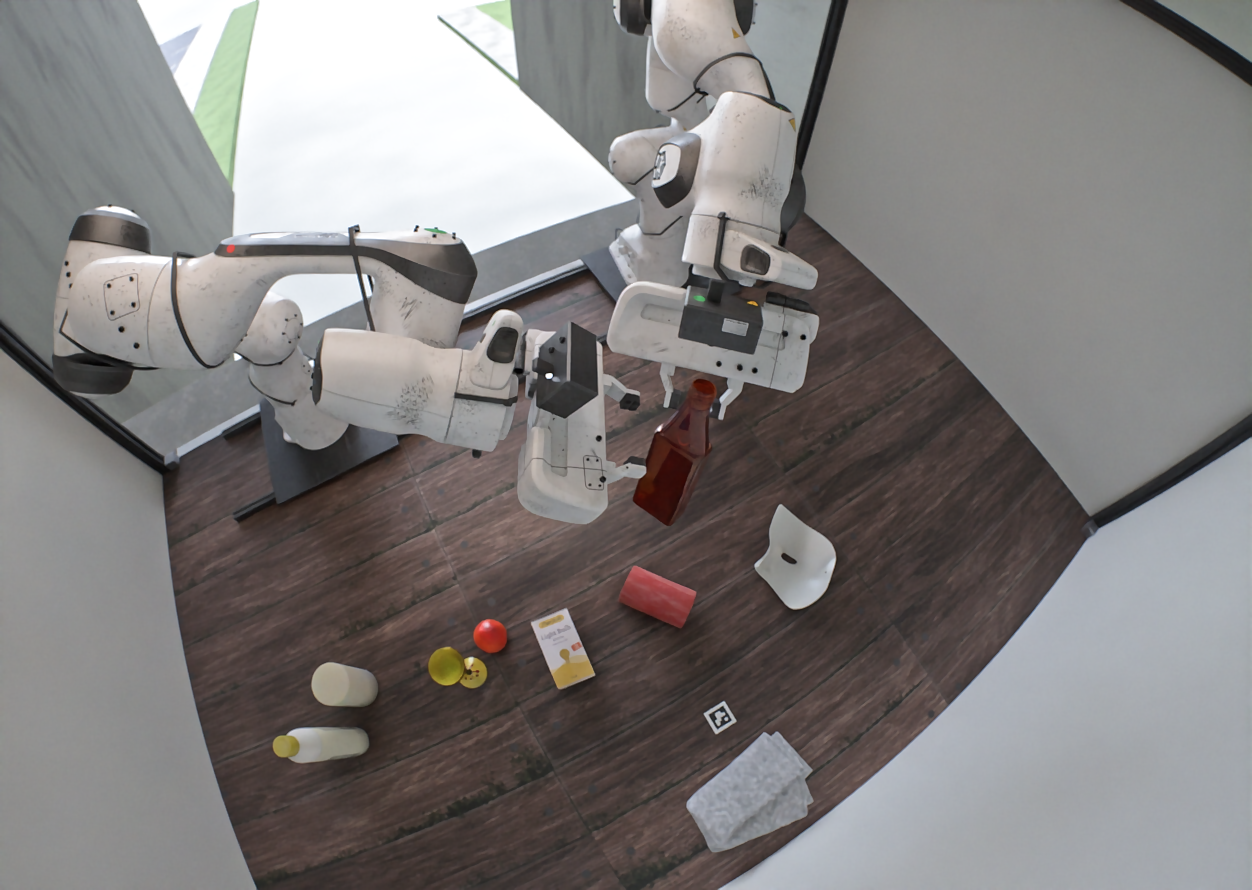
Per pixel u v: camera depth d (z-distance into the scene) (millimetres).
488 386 432
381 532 927
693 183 468
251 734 713
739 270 432
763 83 543
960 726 649
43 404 619
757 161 412
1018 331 967
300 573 877
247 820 629
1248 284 462
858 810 621
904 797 567
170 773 562
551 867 640
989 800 419
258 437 1027
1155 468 739
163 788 528
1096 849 235
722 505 965
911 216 1104
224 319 390
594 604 869
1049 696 519
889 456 1018
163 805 505
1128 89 518
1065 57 588
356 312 2448
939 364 1149
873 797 630
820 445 1031
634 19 631
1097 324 777
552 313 1205
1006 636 811
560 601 871
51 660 446
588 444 478
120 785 450
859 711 763
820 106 1174
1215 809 169
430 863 632
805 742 741
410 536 925
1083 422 884
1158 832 198
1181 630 374
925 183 1021
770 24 1970
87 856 325
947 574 883
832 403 1085
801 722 759
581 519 461
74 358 367
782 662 814
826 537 930
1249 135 370
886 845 479
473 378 428
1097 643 526
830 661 811
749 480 991
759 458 1016
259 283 397
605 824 680
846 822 607
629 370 1122
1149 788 242
